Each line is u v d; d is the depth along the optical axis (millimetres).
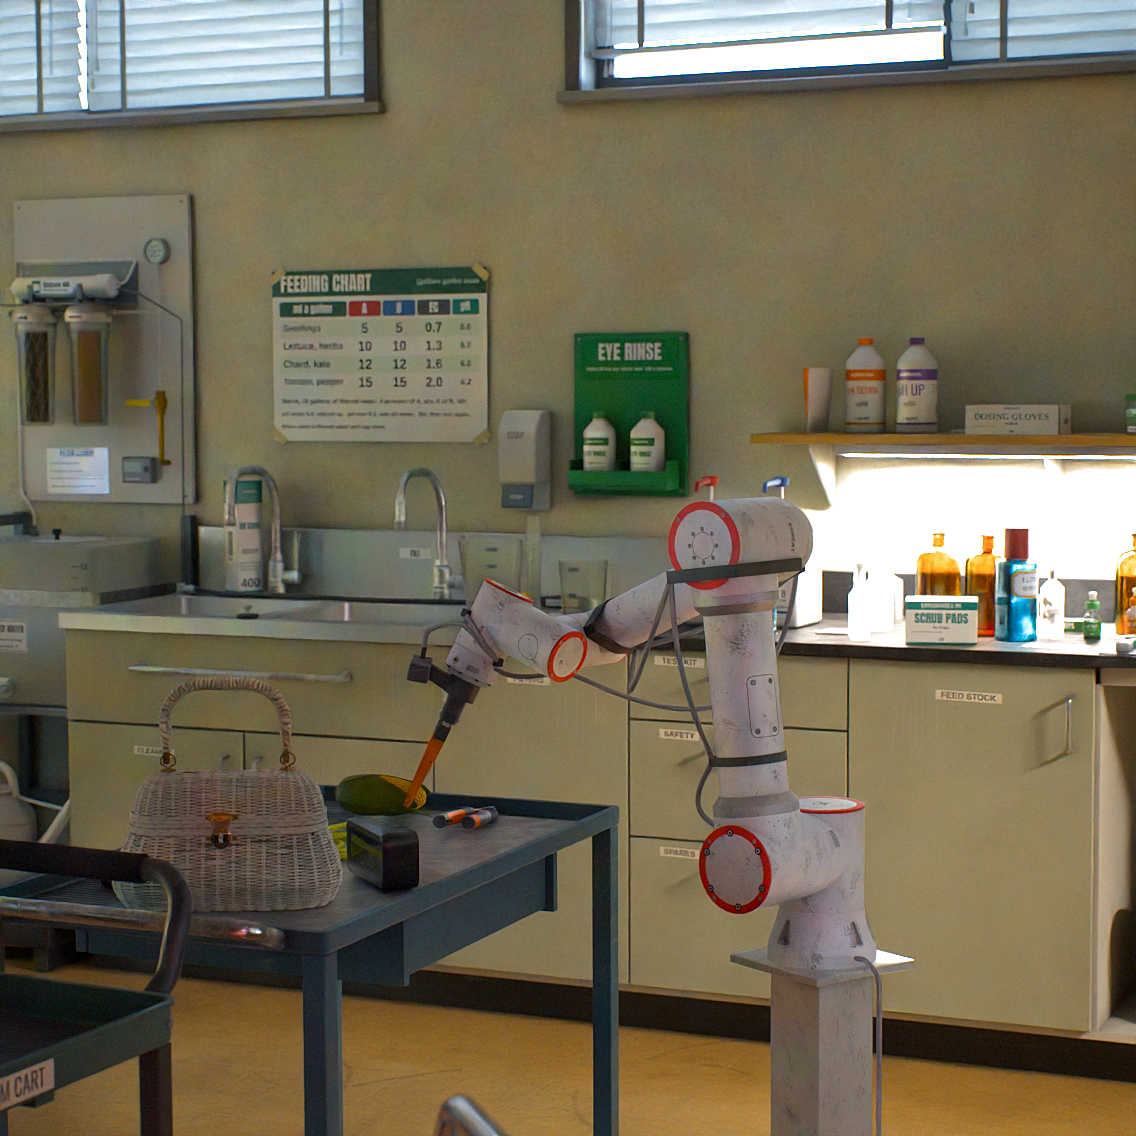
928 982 5095
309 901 2946
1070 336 5521
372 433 6250
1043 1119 4779
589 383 5989
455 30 6083
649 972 5350
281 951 3027
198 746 5780
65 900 3014
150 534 6552
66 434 6613
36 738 6751
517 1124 4763
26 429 6665
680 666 3204
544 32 5987
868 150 5679
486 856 3273
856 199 5699
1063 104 5490
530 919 5459
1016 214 5550
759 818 3153
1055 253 5521
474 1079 5070
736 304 5837
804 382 5561
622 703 5331
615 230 5949
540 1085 5024
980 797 5022
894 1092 4963
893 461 5708
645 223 5916
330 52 6295
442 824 3416
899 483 5706
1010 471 5598
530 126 6020
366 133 6204
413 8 6126
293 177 6298
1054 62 5527
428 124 6132
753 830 3154
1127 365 5474
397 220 6186
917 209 5642
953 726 5034
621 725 5335
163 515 6531
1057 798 4957
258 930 2707
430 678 3537
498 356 6100
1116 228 5462
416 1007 5651
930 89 5610
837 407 5754
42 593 6245
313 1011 2754
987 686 4999
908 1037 5215
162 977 2483
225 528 6317
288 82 6344
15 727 6777
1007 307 5574
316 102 6296
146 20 6517
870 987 3316
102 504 6608
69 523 6655
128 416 6529
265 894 2928
